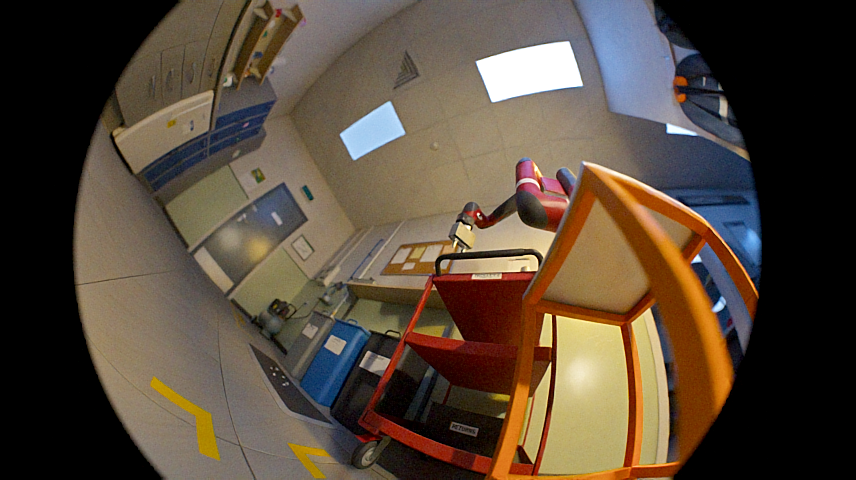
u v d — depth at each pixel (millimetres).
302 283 3068
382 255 2791
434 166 2604
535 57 1146
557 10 604
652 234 81
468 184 2587
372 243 3295
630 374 222
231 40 311
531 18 823
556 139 1676
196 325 432
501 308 777
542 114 1568
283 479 127
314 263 3325
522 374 303
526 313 410
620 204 128
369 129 2529
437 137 2295
